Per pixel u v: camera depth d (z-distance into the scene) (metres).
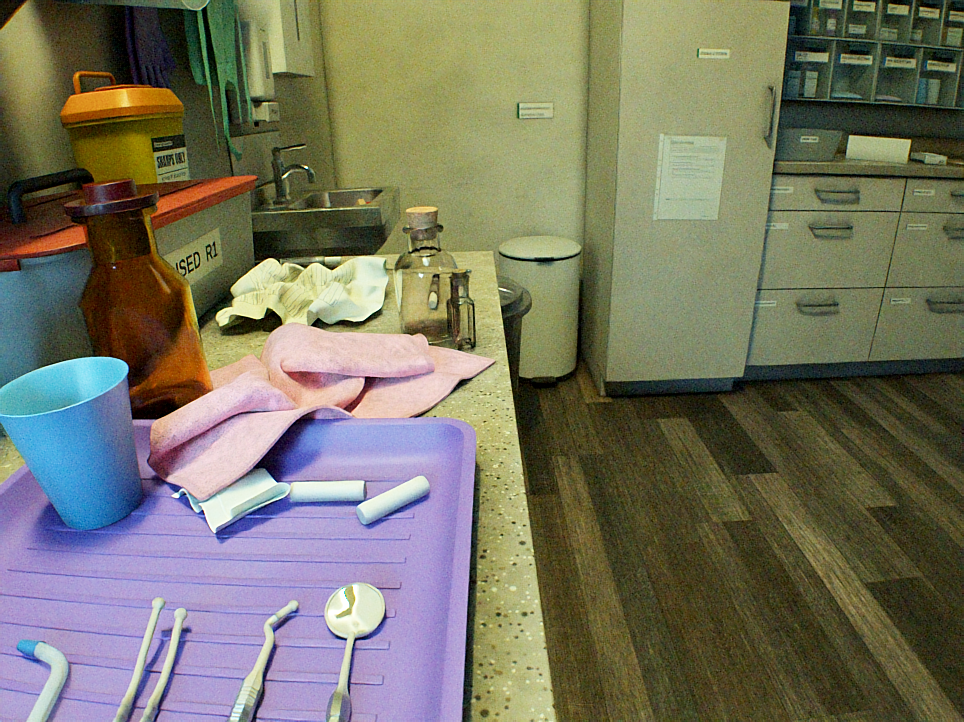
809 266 2.173
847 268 2.179
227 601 0.233
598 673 1.193
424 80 2.317
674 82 1.815
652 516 1.663
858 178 2.039
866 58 2.132
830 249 2.147
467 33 2.249
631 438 2.056
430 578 0.244
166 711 0.185
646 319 2.143
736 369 2.236
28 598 0.229
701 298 2.115
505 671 0.206
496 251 2.614
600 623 1.317
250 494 0.295
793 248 2.143
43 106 0.721
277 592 0.239
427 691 0.190
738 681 1.152
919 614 1.267
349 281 0.625
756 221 2.004
